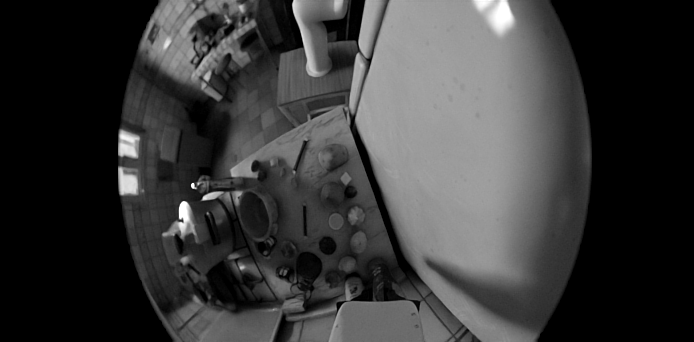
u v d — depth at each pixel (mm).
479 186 77
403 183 237
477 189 79
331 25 927
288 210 373
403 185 239
